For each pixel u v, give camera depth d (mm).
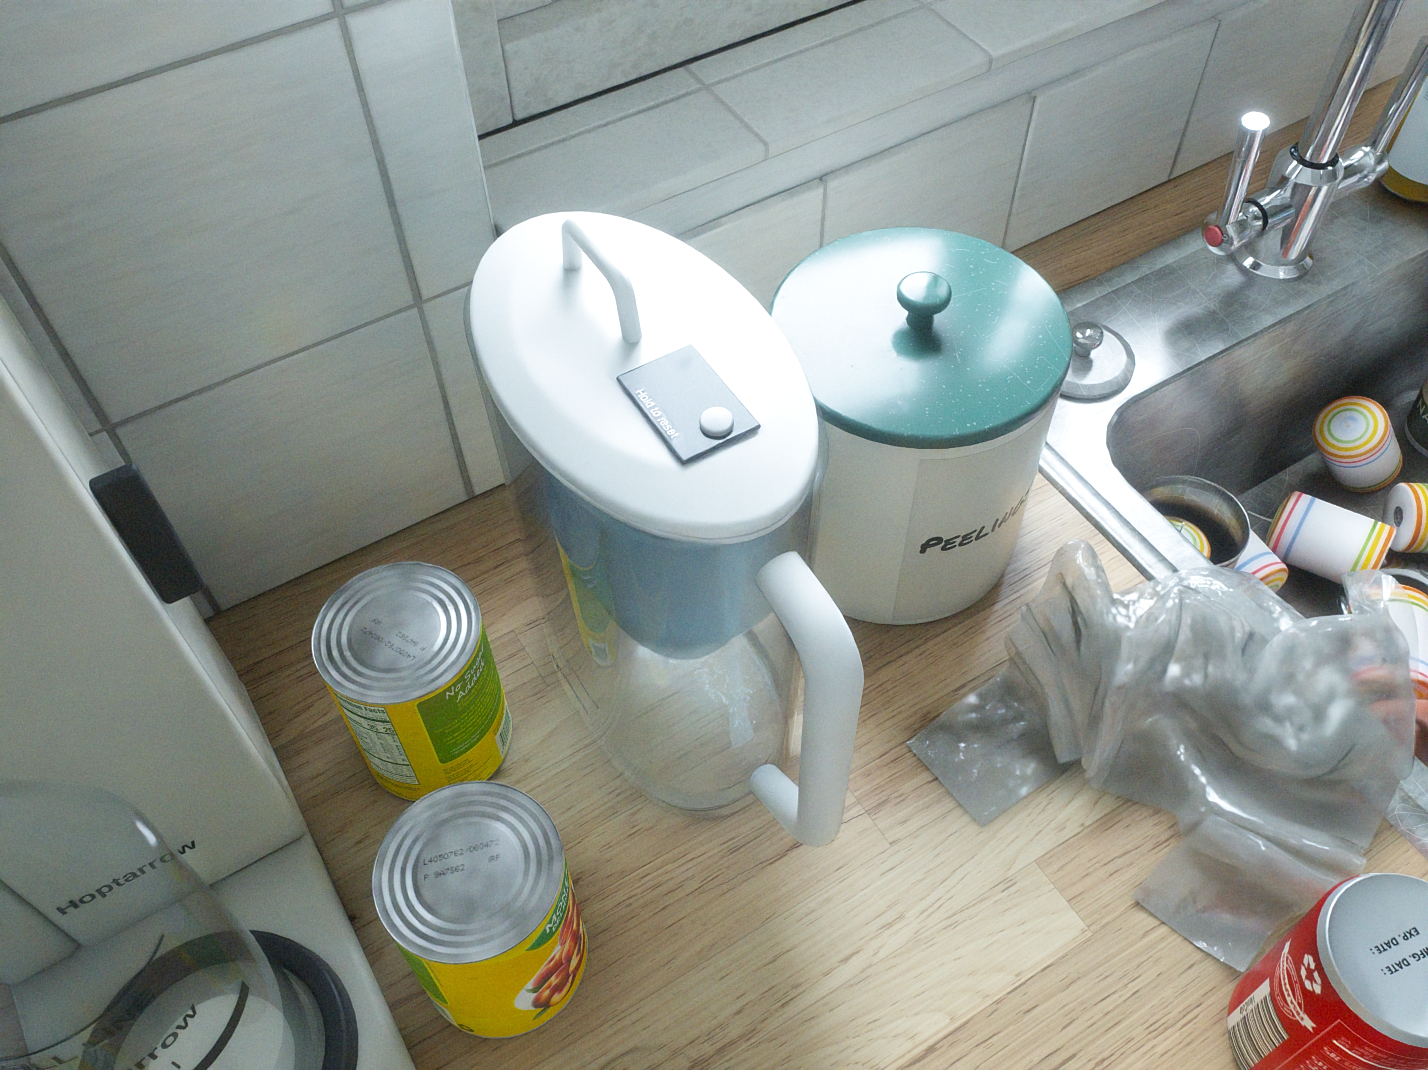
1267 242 831
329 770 641
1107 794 628
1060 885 601
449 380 667
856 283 622
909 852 612
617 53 682
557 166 656
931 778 635
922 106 727
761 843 615
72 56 456
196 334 564
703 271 493
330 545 706
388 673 558
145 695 472
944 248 638
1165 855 609
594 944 587
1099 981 574
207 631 600
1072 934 587
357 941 575
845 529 633
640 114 682
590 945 586
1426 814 617
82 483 410
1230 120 898
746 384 455
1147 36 794
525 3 656
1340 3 869
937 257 633
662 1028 564
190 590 472
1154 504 851
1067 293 839
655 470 432
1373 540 864
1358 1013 454
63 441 410
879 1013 567
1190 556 712
